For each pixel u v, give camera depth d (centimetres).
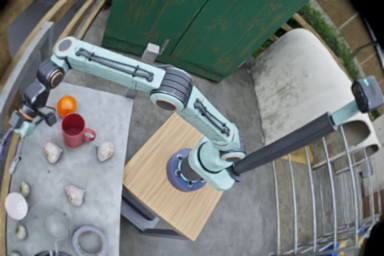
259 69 260.7
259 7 127.4
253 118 234.1
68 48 29.4
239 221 169.8
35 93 28.4
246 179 192.2
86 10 107.7
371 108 23.4
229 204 172.1
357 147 198.3
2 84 40.2
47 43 49.0
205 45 172.5
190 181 74.8
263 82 248.0
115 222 58.9
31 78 130.3
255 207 184.3
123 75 32.5
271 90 233.8
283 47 221.1
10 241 38.1
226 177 66.4
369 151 238.7
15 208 42.2
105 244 50.7
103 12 195.6
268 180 206.8
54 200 52.2
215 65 195.9
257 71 264.2
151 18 145.2
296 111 192.8
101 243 54.0
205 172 63.8
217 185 64.6
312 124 41.7
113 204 61.1
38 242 43.8
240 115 224.3
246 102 239.9
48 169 54.8
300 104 187.8
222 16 141.3
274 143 53.0
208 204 80.6
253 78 269.7
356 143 191.3
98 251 52.3
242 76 260.3
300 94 190.7
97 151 65.3
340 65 256.8
